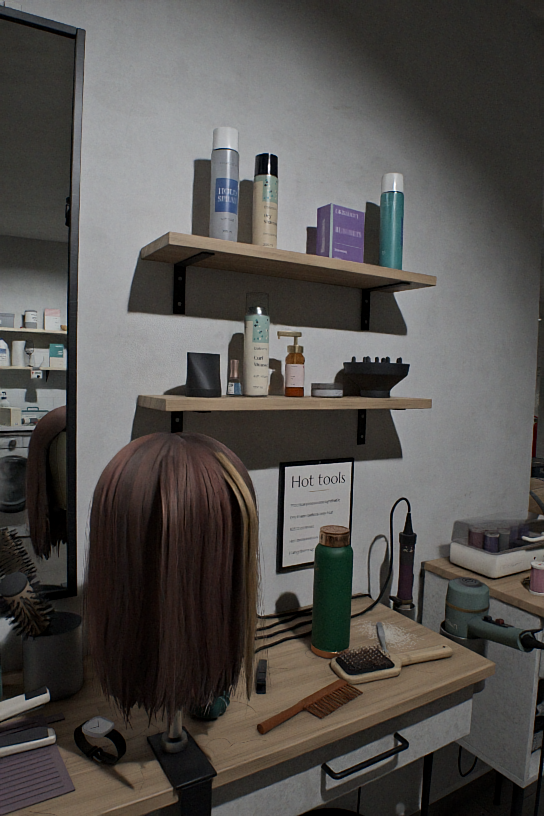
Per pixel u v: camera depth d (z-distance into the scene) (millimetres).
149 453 687
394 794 1513
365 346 1344
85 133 973
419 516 1481
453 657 1059
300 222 1224
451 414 1521
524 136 1620
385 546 1423
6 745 731
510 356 1642
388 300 1373
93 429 1018
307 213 1232
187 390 1014
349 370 1226
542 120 1664
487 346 1583
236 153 1014
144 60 1018
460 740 1347
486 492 1624
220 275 1131
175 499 626
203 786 710
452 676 988
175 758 744
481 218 1537
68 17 941
